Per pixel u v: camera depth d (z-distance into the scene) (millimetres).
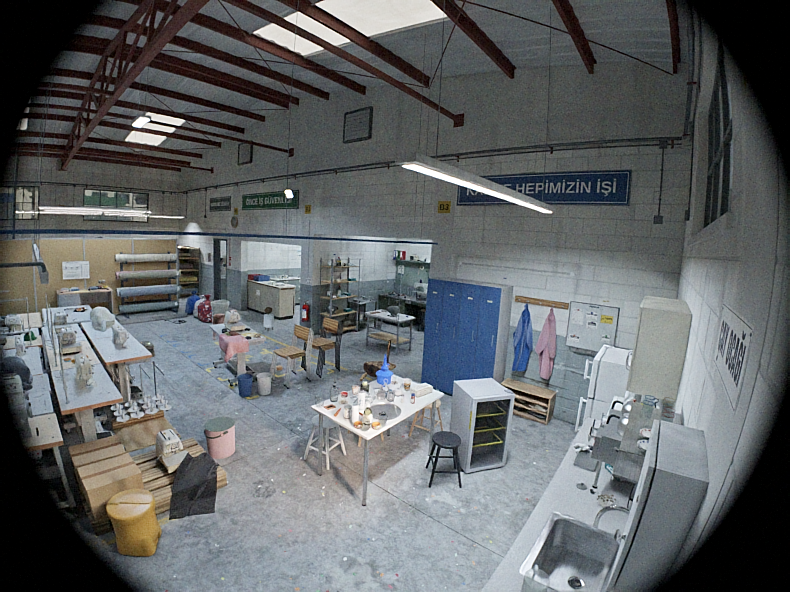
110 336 4795
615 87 4068
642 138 3872
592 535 1691
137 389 4609
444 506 3067
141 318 8296
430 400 3594
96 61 5515
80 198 10575
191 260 12579
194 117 8578
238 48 5341
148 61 3381
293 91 7473
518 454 3927
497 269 5246
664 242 3882
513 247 5074
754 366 570
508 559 1532
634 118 3967
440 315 5393
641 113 3911
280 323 9194
